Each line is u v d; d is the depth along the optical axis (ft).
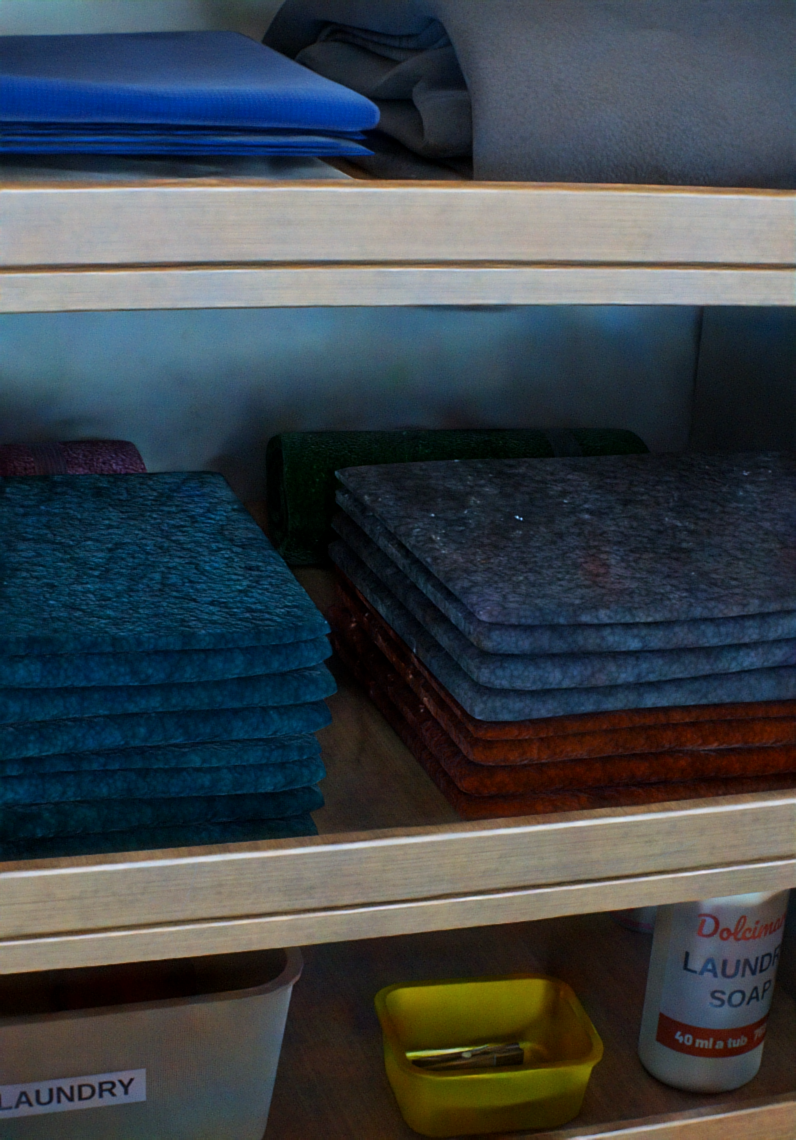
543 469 3.582
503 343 4.534
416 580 3.153
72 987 3.921
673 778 3.086
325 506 3.976
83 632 2.713
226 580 2.942
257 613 2.823
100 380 4.270
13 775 2.756
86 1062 3.458
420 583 3.136
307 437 4.050
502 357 4.546
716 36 2.831
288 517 3.990
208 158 2.830
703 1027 3.944
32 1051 3.407
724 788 3.125
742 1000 3.928
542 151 2.637
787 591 3.048
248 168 2.725
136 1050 3.483
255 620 2.797
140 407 4.321
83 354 4.237
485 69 2.646
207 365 4.334
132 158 2.832
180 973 4.014
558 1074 3.798
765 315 4.348
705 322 4.633
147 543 3.076
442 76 2.855
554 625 2.930
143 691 2.760
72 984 3.924
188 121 2.421
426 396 4.523
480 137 2.629
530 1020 4.108
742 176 2.721
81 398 4.272
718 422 4.604
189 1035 3.507
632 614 2.933
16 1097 3.436
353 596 3.533
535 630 2.917
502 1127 3.832
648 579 3.058
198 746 2.821
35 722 2.741
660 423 4.737
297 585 2.952
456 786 3.071
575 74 2.674
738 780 3.140
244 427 4.414
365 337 4.425
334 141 2.494
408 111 2.984
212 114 2.415
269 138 2.497
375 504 3.344
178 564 2.995
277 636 2.769
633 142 2.667
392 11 2.953
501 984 4.071
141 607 2.817
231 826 2.881
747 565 3.152
